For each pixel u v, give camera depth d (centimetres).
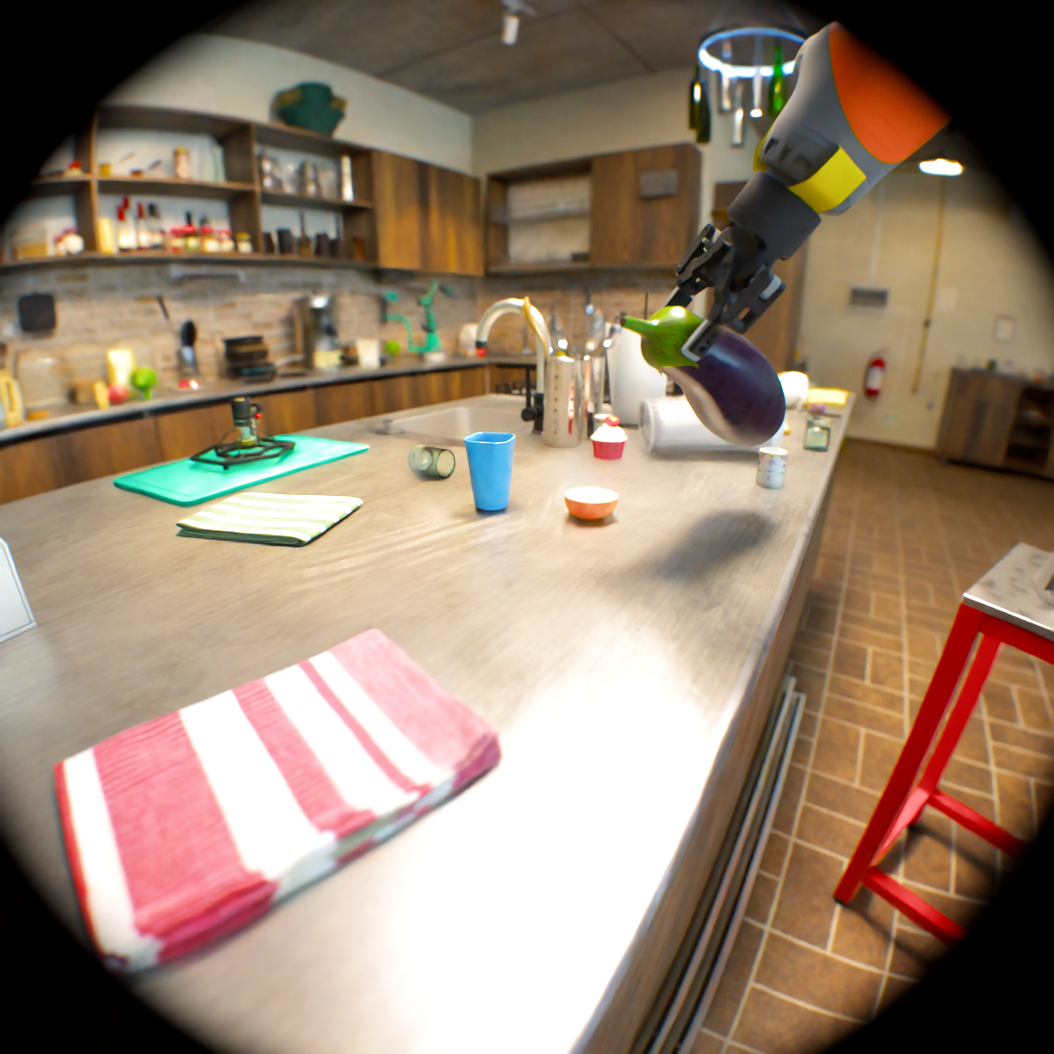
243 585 52.6
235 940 20.9
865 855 96.6
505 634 44.4
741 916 103.6
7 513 74.0
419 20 242.2
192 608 48.2
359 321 354.5
